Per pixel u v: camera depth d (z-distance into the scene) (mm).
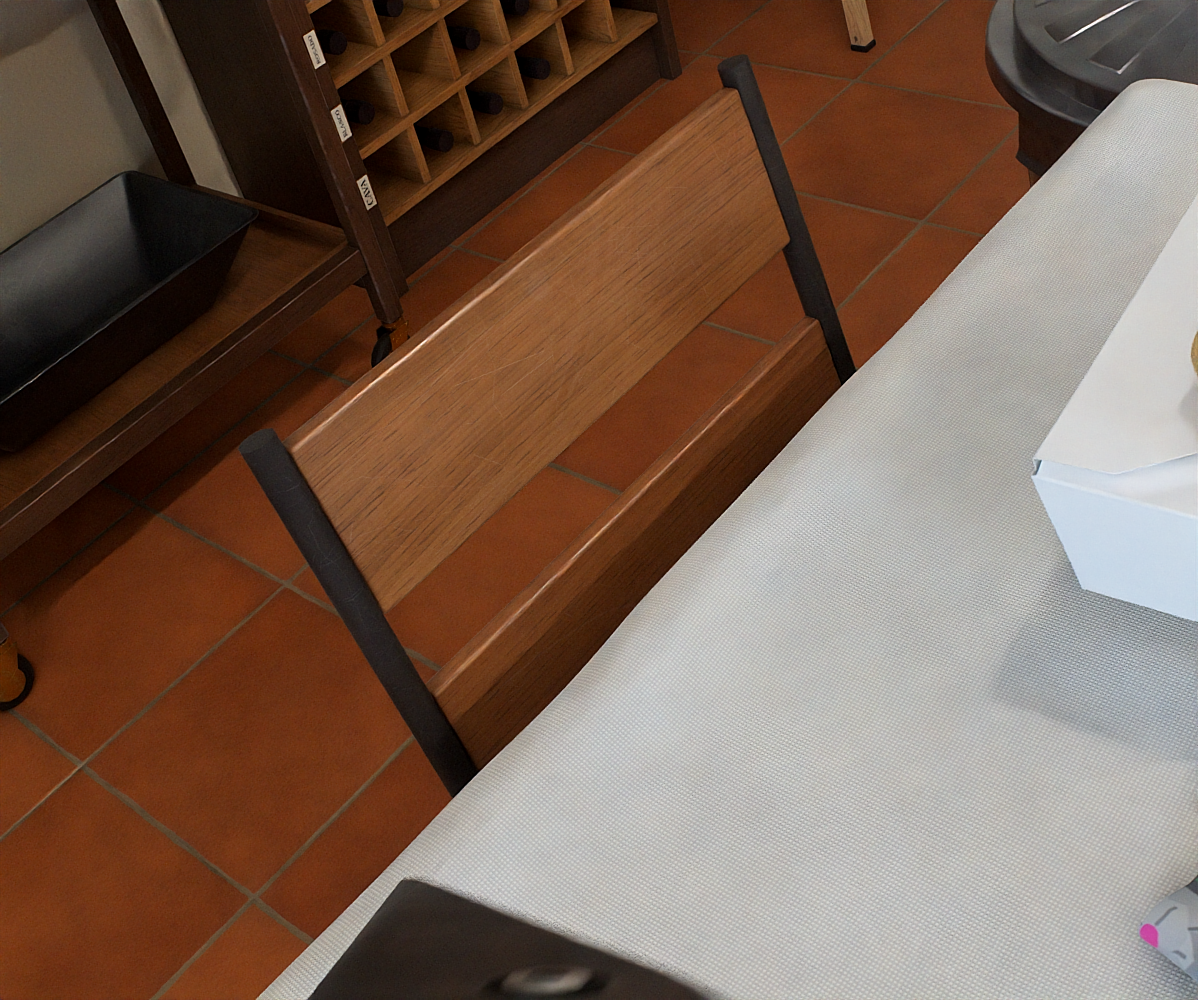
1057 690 593
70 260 2094
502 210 2469
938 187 2239
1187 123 858
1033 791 561
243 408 2213
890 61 2556
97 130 2233
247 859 1591
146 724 1773
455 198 2403
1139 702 579
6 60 2091
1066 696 590
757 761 600
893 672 618
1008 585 638
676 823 587
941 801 567
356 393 676
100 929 1564
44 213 2210
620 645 653
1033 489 677
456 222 2421
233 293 2065
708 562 677
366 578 693
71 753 1765
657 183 778
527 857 587
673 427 1962
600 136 2581
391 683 712
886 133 2385
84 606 1959
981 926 525
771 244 845
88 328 2080
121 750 1751
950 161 2284
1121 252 790
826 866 558
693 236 802
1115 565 577
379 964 80
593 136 2587
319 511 668
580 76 2498
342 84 2134
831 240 2197
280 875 1565
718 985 532
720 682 633
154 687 1817
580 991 69
